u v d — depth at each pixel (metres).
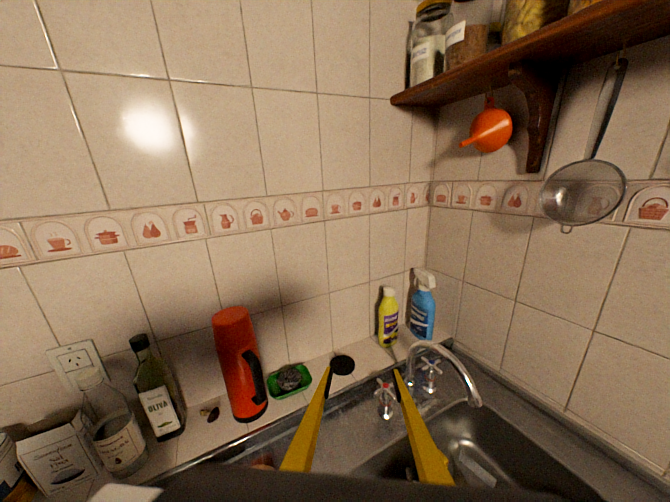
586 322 0.533
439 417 0.650
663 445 0.467
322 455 0.565
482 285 0.730
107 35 0.411
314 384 0.708
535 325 0.624
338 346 0.843
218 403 0.666
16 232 0.427
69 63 0.401
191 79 0.475
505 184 0.620
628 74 0.418
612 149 0.450
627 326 0.478
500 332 0.709
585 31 0.351
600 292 0.503
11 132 0.394
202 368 0.646
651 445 0.482
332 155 0.645
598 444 0.545
